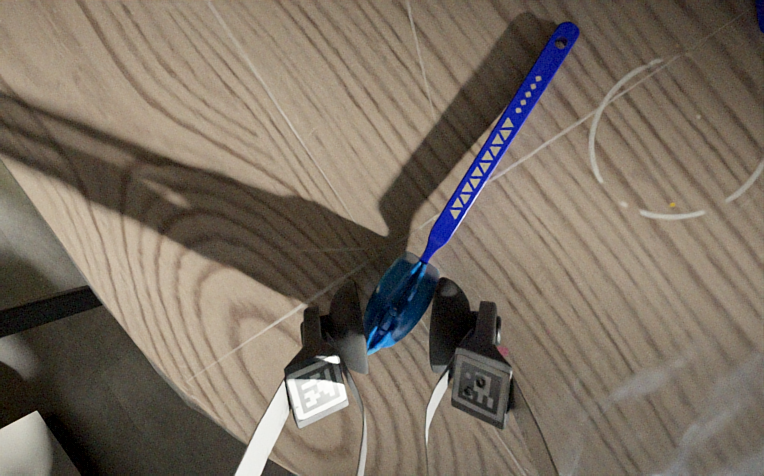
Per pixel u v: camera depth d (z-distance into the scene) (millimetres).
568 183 165
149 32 197
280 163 191
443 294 149
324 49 180
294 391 128
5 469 1042
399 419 196
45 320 576
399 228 183
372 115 179
